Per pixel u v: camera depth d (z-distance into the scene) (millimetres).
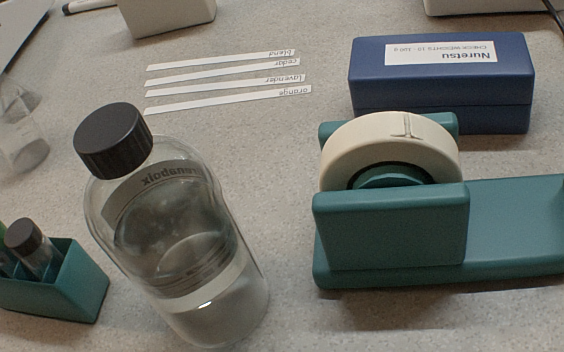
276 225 317
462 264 253
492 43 311
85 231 348
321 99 386
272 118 384
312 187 331
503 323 244
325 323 267
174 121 407
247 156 363
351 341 257
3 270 323
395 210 222
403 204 220
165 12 488
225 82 425
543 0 387
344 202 226
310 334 265
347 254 251
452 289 264
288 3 493
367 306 269
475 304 255
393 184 228
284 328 270
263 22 478
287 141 364
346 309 270
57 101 471
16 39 551
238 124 387
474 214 270
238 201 337
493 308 251
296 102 390
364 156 227
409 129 221
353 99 326
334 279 269
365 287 274
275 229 316
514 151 315
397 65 315
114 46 515
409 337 252
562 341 228
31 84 509
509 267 248
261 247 309
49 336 295
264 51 445
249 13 495
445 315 255
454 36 323
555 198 264
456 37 322
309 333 265
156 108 423
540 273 250
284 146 361
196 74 443
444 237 234
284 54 434
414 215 223
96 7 591
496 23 407
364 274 264
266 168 351
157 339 281
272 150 361
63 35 569
